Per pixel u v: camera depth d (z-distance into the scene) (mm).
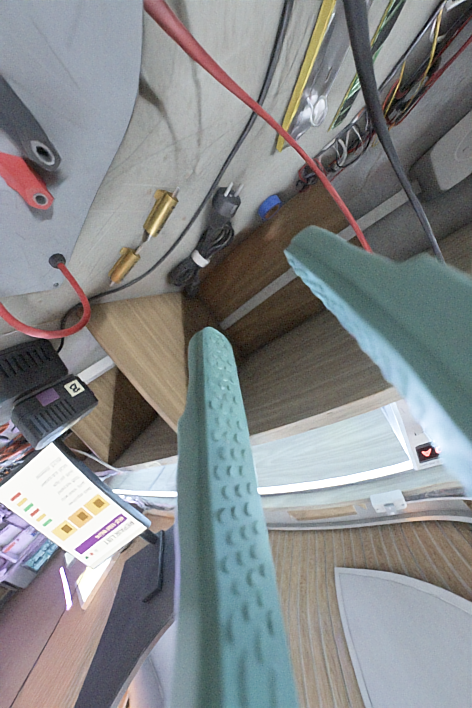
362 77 61
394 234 319
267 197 292
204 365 55
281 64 103
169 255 274
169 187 154
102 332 236
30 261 88
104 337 235
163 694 669
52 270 107
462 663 428
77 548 349
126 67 52
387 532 691
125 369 241
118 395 627
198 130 111
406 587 511
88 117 55
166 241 236
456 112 227
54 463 345
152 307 344
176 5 69
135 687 721
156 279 316
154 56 72
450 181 228
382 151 260
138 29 50
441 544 555
